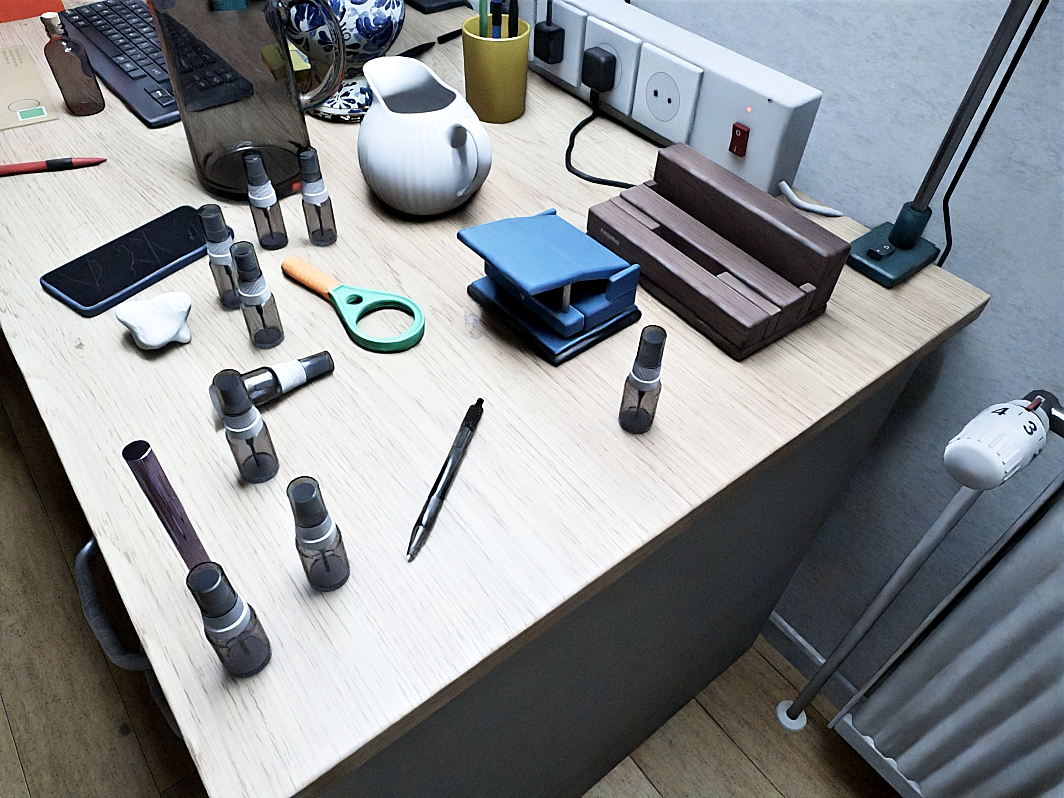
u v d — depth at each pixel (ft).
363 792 1.597
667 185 2.265
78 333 1.933
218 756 1.242
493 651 1.392
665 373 1.920
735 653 3.755
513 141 2.735
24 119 2.680
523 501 1.623
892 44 2.199
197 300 2.043
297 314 2.020
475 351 1.948
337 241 2.260
